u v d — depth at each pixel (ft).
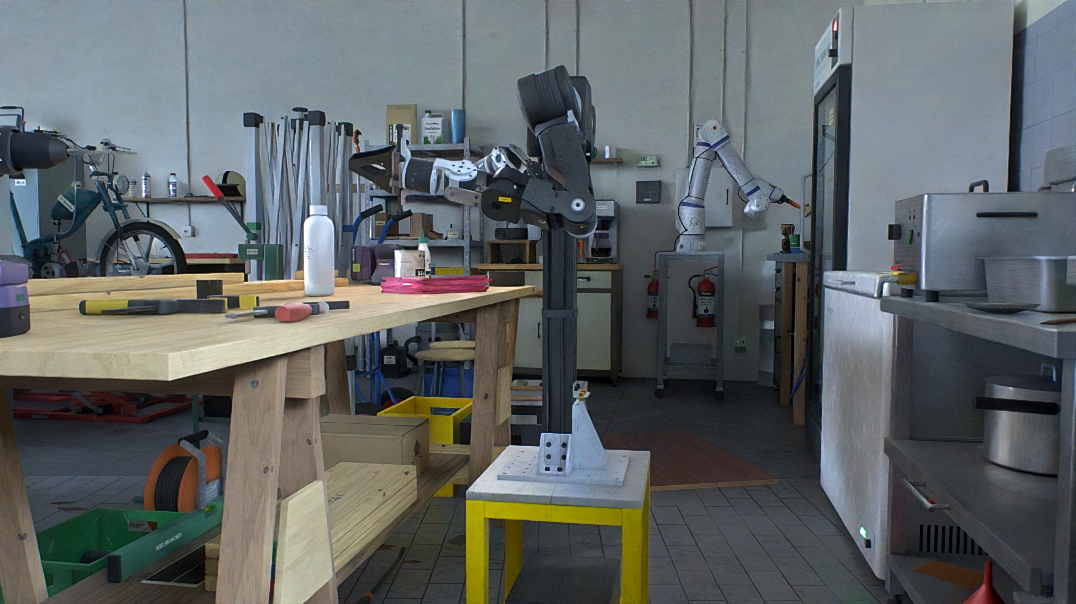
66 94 22.046
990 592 5.494
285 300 5.834
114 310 3.988
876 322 7.217
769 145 18.984
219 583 3.513
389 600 6.918
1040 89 9.206
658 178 19.467
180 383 3.802
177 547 5.327
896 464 6.285
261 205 10.616
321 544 3.970
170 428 13.805
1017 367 6.737
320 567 3.963
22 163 3.127
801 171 18.896
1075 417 3.638
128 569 4.843
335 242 10.851
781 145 18.938
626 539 4.647
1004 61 9.646
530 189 4.394
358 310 4.766
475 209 20.284
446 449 8.557
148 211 21.804
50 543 7.066
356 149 19.072
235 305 4.858
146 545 5.008
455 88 20.188
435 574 7.487
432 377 13.989
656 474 10.745
